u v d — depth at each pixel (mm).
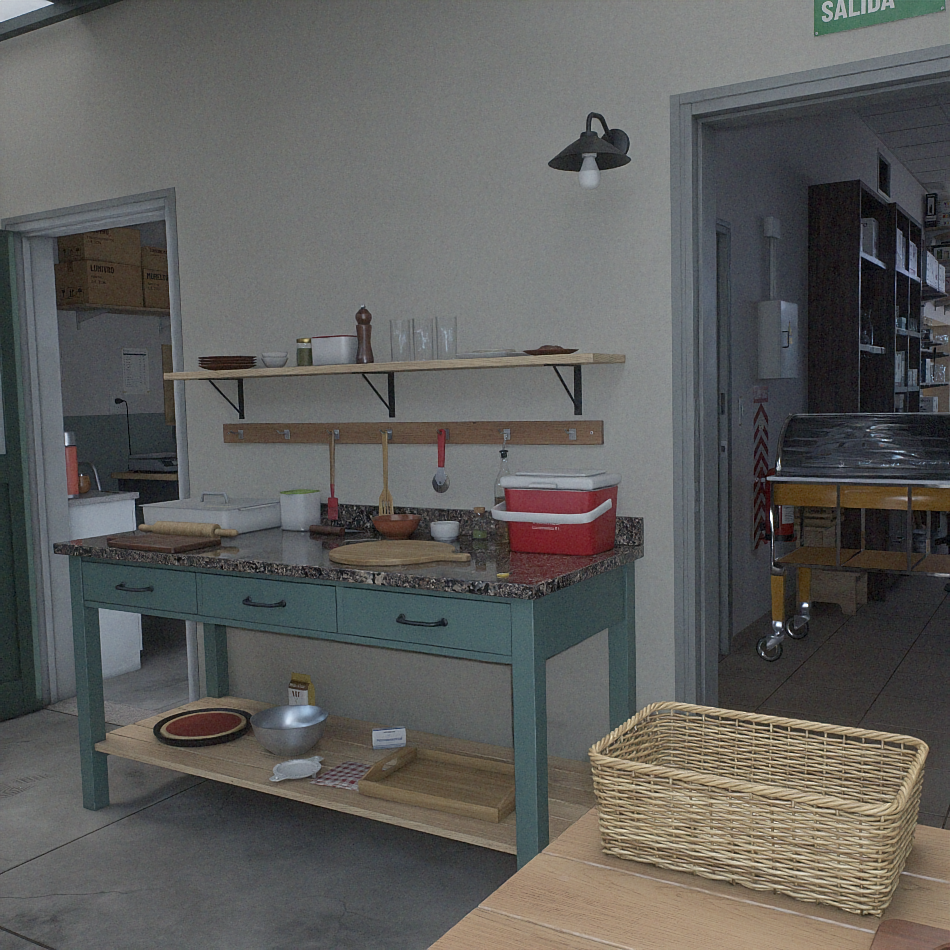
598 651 2976
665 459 2817
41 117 4084
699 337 2783
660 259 2775
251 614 2839
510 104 2975
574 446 2960
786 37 2553
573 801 2712
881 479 4477
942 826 3011
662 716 1396
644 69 2754
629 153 2796
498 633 2416
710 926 1055
